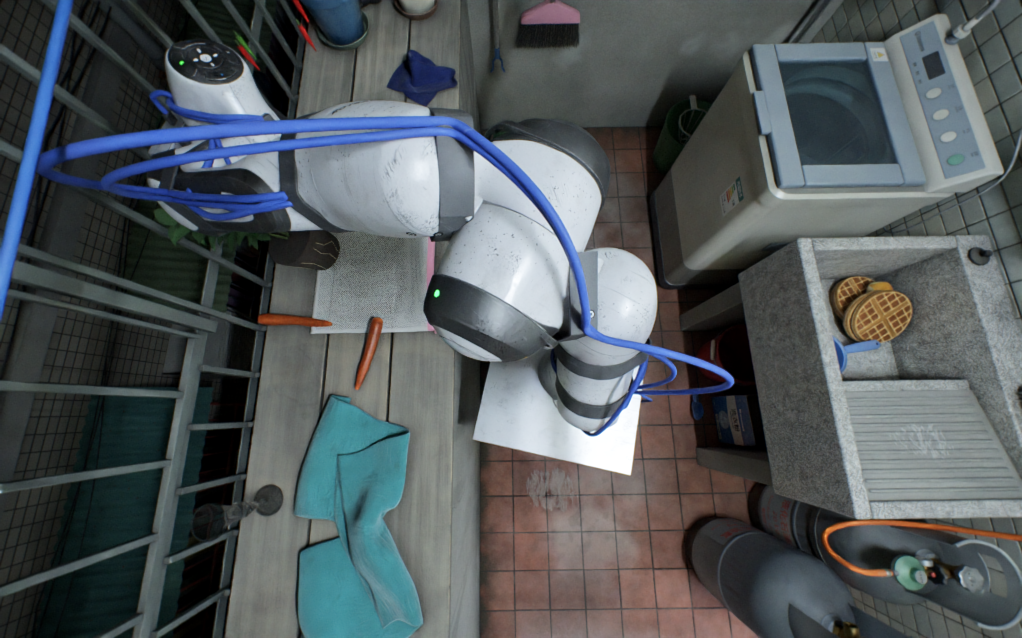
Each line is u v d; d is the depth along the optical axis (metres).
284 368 0.848
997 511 0.881
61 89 0.498
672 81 1.844
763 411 1.201
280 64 3.773
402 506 0.780
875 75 1.122
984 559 1.073
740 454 1.436
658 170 2.058
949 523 1.159
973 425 0.975
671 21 1.558
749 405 1.641
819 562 1.153
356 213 0.287
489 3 1.479
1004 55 1.013
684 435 1.740
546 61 1.728
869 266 1.167
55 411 2.198
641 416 1.761
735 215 1.243
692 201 1.529
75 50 2.330
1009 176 1.006
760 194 1.114
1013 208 1.001
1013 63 0.996
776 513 1.461
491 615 1.577
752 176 1.154
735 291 1.402
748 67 1.168
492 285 0.265
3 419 1.922
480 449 1.734
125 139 0.185
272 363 0.851
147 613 0.599
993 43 1.035
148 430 2.432
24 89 2.080
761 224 1.220
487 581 1.607
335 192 0.283
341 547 0.756
